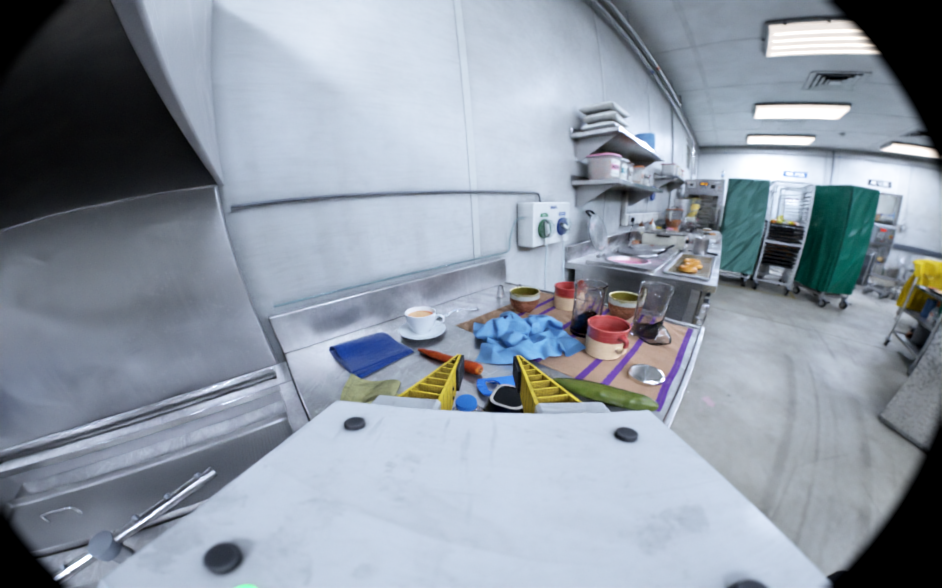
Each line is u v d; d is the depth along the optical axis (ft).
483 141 2.728
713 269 3.575
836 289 5.960
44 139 0.578
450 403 0.428
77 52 0.487
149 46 0.182
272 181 1.661
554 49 3.004
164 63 0.234
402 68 1.917
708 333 6.278
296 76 1.476
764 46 3.147
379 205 2.237
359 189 2.084
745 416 3.349
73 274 0.904
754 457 2.559
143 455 1.131
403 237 2.480
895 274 5.133
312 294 2.092
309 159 1.767
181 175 1.147
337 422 0.233
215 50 1.080
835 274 5.839
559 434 0.208
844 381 3.118
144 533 0.658
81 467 0.878
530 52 2.744
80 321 0.967
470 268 3.050
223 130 1.344
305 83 1.534
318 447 0.190
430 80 2.115
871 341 3.851
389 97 1.956
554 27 2.871
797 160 10.273
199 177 1.215
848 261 5.411
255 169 1.564
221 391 1.487
